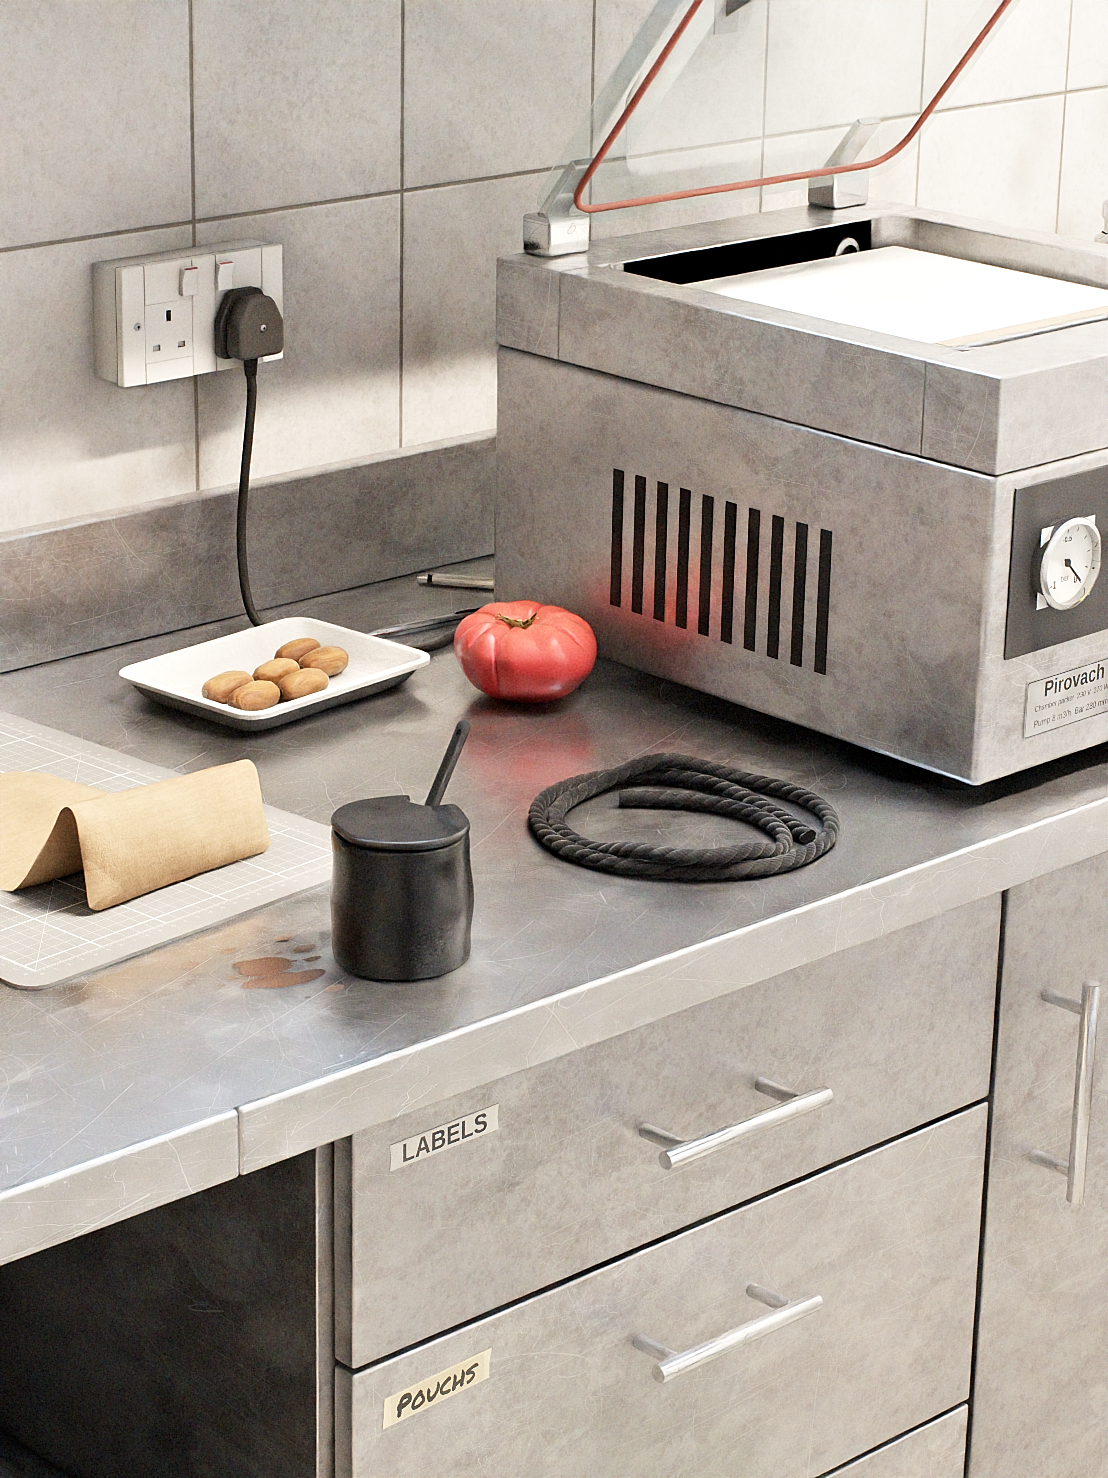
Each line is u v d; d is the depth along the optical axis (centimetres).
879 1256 229.2
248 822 215.0
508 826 223.1
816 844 218.3
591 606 250.1
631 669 253.7
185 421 258.5
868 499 228.0
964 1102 231.3
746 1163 217.0
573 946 204.6
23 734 237.1
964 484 221.6
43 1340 219.7
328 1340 198.0
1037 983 233.6
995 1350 241.4
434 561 276.4
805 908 211.3
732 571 238.7
